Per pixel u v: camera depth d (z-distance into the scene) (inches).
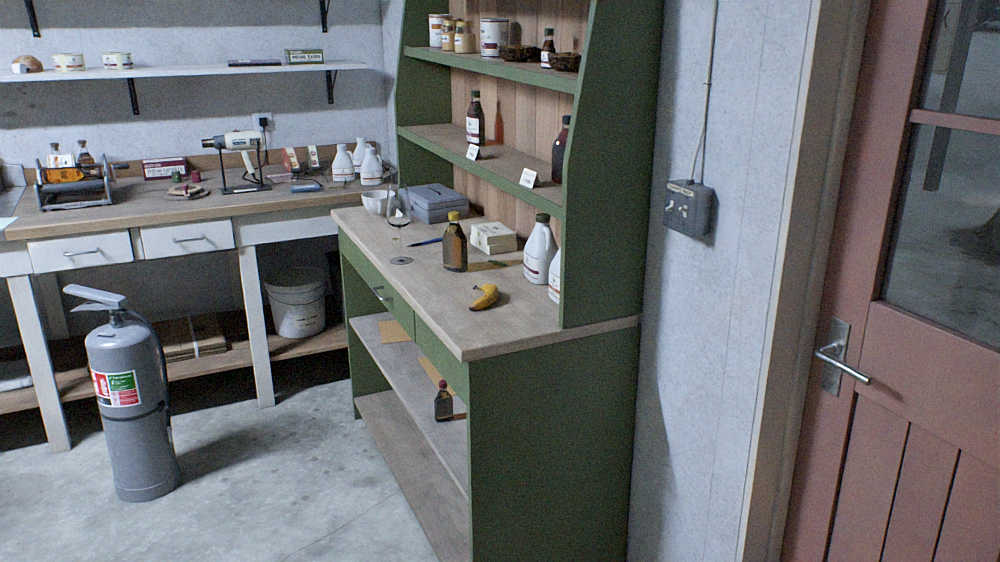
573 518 79.24
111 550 93.49
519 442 72.65
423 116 109.82
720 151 60.48
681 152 64.98
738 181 59.12
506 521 75.26
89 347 94.61
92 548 93.85
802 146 53.09
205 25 126.31
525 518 76.25
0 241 100.75
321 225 118.82
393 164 145.70
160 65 125.16
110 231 105.39
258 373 122.55
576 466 76.97
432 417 88.29
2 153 120.00
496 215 102.15
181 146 130.74
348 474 107.83
